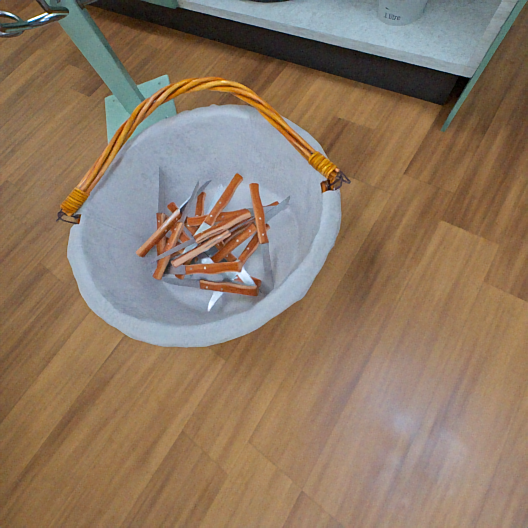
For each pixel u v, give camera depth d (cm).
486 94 54.7
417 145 53.1
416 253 45.6
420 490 34.8
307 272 29.5
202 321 34.8
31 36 93.5
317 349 42.8
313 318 44.6
